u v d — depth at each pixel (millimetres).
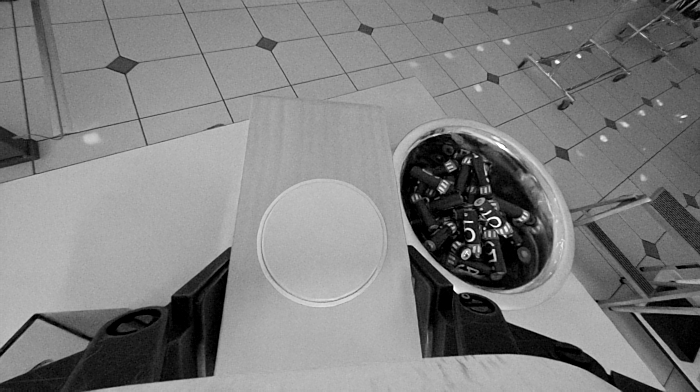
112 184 241
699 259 950
